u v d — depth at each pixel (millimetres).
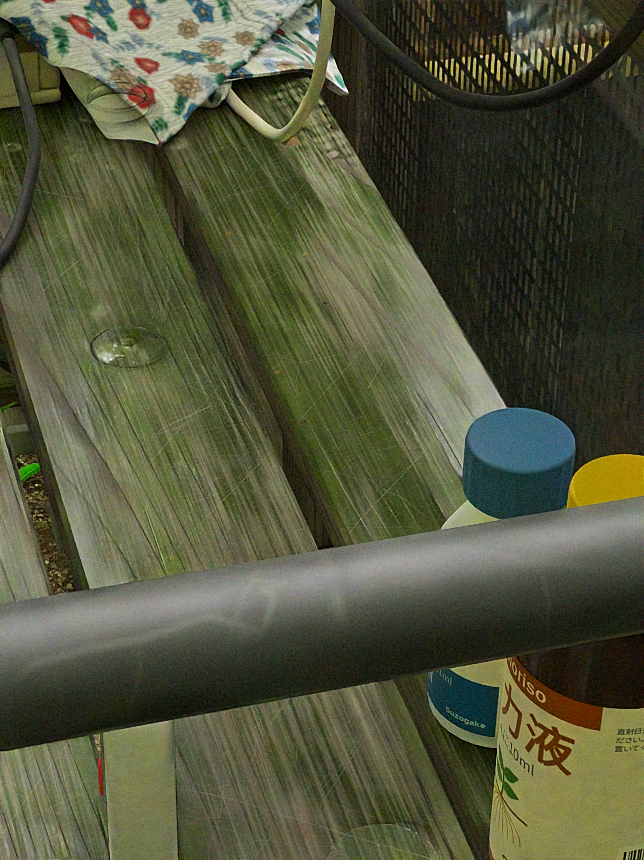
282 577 118
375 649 118
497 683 711
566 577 120
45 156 1051
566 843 639
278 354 920
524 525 122
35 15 1051
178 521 829
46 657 114
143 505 836
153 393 895
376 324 939
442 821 1297
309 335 932
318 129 1078
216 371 909
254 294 957
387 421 883
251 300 953
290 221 1007
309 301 953
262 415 1623
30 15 1050
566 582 120
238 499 840
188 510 834
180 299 952
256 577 118
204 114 1088
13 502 836
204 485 847
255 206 1017
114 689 114
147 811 661
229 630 116
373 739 737
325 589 117
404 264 979
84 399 891
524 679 618
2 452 861
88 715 115
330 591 117
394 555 120
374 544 120
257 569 118
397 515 834
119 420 880
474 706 720
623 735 610
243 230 1000
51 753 729
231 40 1107
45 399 891
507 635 120
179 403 890
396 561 119
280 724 742
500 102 778
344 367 913
